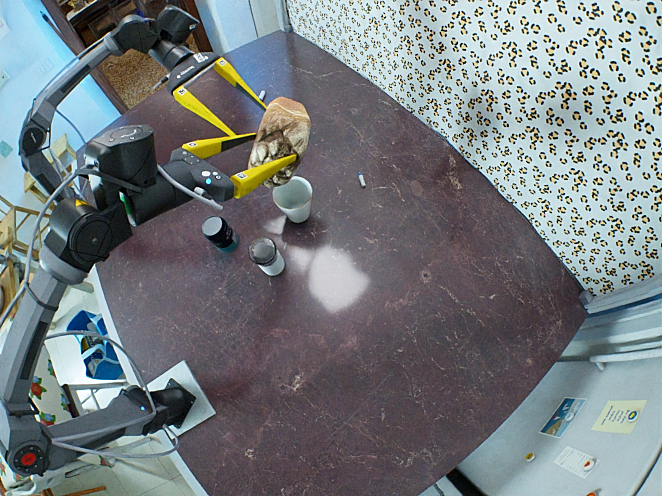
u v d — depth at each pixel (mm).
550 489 375
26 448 128
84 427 257
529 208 634
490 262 620
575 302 570
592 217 465
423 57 611
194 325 589
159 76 2226
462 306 586
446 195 687
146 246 664
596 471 308
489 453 696
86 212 204
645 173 302
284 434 503
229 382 544
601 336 653
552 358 526
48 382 655
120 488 1003
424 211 673
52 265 181
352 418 512
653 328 436
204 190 320
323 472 470
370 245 646
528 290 590
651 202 314
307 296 608
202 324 590
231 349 570
